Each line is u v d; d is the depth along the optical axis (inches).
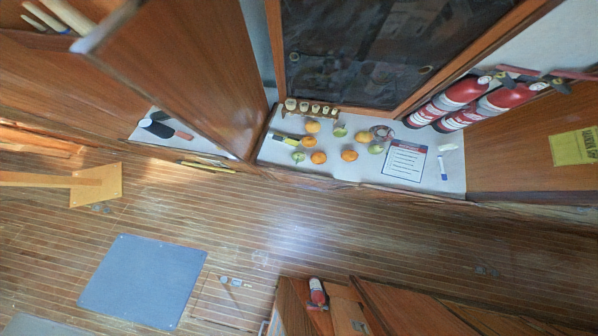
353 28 18.61
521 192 17.42
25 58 16.63
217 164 33.06
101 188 59.62
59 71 18.96
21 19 15.82
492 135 22.17
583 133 14.76
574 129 15.36
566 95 16.53
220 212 56.26
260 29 27.82
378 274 48.99
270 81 38.54
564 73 14.27
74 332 45.58
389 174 24.16
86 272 50.77
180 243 53.10
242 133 19.60
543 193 15.86
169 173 61.64
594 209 23.46
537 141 17.61
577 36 13.00
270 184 59.34
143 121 24.59
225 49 12.16
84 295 48.57
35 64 17.29
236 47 13.39
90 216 56.70
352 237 52.66
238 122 17.73
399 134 26.64
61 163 64.04
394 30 16.94
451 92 18.32
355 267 49.74
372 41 17.79
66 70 19.43
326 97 27.93
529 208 23.69
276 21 15.25
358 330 30.64
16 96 16.78
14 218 57.00
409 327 30.44
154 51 7.48
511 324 37.34
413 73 24.48
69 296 48.67
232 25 12.12
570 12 11.74
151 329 45.57
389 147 25.70
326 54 22.10
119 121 26.22
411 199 30.52
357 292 42.67
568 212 22.81
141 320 46.21
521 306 45.64
